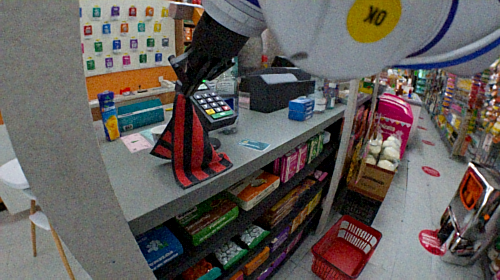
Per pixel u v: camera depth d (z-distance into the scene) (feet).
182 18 0.851
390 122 6.048
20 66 0.338
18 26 0.296
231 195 2.047
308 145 2.759
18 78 0.343
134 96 5.923
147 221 0.990
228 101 1.905
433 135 10.995
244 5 0.591
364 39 0.258
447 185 5.552
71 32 0.422
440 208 4.518
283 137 1.994
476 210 2.292
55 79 0.431
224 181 1.383
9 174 2.188
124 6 5.487
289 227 3.209
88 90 5.636
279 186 2.352
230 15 0.629
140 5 5.885
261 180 2.253
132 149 1.703
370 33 0.246
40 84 0.400
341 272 2.691
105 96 1.693
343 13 0.222
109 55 5.773
